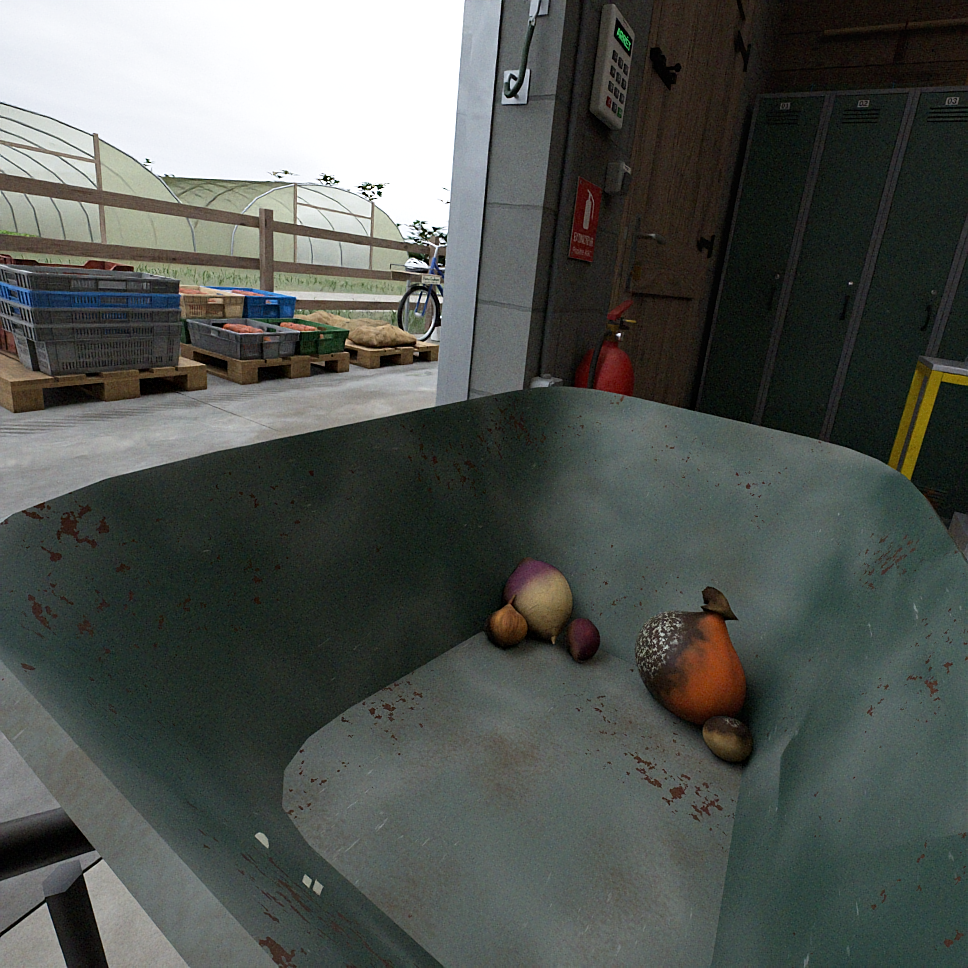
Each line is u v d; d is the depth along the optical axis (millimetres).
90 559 368
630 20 1154
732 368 2548
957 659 390
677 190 1759
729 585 783
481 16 992
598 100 1057
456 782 461
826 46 2561
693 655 615
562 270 1129
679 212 1836
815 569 734
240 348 3073
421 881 366
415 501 669
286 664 477
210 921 152
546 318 1092
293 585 510
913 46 2406
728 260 2487
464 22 1113
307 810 399
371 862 371
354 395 3186
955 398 2148
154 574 404
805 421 2430
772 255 2386
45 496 1606
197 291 3521
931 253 2110
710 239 2299
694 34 1566
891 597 538
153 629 386
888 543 637
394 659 590
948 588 462
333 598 541
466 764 485
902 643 465
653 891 402
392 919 337
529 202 1012
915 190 2102
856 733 427
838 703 480
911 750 365
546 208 1013
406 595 622
